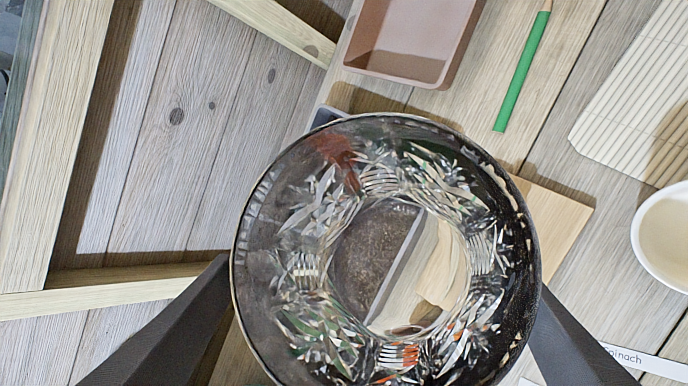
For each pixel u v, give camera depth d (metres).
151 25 0.426
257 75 0.554
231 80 0.527
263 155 0.629
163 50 0.449
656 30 0.328
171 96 0.477
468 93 0.436
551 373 0.080
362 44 0.514
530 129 0.389
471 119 0.431
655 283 0.315
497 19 0.422
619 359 0.324
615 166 0.338
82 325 0.524
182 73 0.474
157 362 0.071
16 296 0.406
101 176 0.457
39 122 0.355
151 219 0.531
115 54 0.413
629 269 0.326
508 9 0.415
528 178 0.386
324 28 0.610
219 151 0.565
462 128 0.437
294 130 0.655
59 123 0.367
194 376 0.747
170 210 0.546
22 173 0.364
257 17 0.468
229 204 0.622
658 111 0.322
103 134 0.439
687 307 0.307
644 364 0.313
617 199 0.336
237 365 0.665
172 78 0.468
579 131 0.359
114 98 0.431
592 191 0.349
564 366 0.075
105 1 0.352
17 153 0.388
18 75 0.369
